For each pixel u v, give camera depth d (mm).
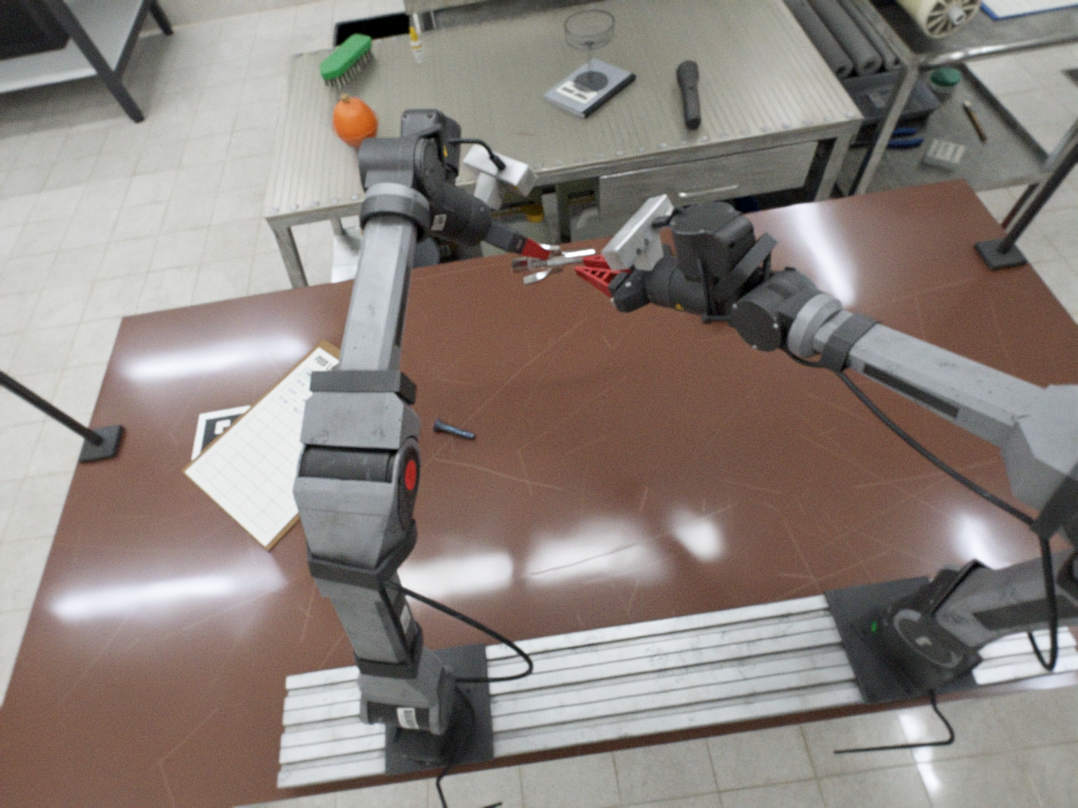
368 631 508
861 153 1538
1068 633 707
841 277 1066
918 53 1162
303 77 1472
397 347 497
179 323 1171
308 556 462
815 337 506
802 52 1318
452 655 758
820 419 927
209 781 753
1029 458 387
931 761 1271
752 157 1232
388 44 1514
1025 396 409
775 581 810
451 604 837
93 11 3019
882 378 471
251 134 2729
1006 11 1197
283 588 873
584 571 842
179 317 1180
